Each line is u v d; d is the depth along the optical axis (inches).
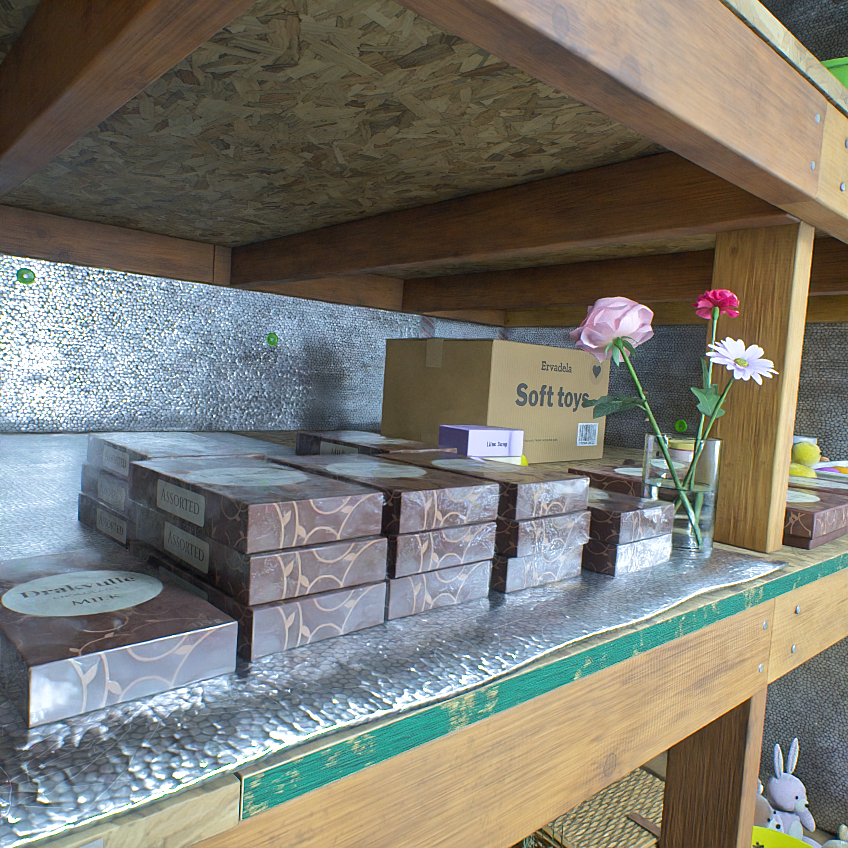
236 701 12.40
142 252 56.38
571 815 49.57
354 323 73.28
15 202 48.85
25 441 46.23
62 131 21.68
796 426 62.19
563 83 15.85
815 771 60.92
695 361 69.40
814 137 23.04
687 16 17.07
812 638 27.86
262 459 22.53
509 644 15.90
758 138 20.30
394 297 74.39
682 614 19.81
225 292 63.31
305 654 14.74
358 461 22.22
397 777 12.89
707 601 21.04
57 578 15.47
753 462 28.31
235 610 14.70
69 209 49.99
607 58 15.08
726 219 27.68
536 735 15.72
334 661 14.44
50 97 19.47
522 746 15.41
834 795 59.78
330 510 15.69
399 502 17.00
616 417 76.30
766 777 64.06
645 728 19.14
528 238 35.46
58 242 52.21
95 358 56.34
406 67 23.28
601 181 32.14
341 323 72.16
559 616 18.00
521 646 15.78
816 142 23.19
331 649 15.11
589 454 59.44
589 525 22.09
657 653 19.20
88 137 33.09
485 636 16.37
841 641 59.40
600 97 16.48
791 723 62.44
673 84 16.95
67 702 11.52
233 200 43.86
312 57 23.00
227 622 13.50
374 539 16.49
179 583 16.66
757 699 28.60
